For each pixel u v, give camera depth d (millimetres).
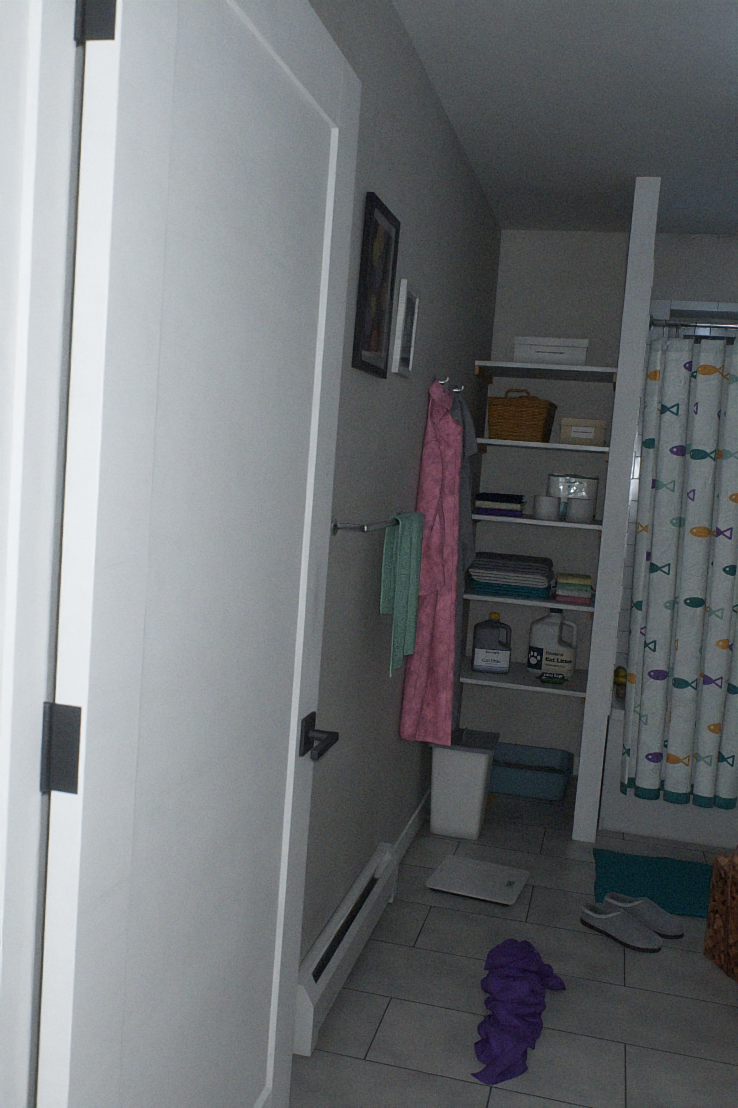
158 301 1093
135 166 1016
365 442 2622
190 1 1117
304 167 1538
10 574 940
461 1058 2470
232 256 1300
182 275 1163
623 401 3830
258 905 1665
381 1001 2702
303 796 1836
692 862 3822
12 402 925
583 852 3871
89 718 1032
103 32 966
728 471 3744
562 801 4452
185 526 1238
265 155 1378
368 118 2359
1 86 865
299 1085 2317
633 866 3754
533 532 4827
